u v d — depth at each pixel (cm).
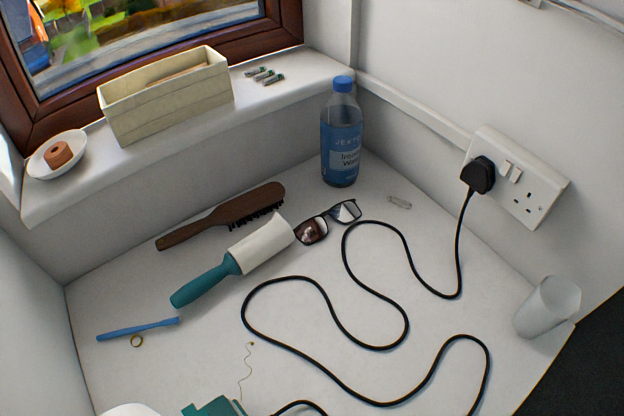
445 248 53.5
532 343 41.1
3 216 35.3
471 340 42.6
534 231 43.7
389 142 64.4
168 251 54.5
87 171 41.6
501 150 39.3
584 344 119.2
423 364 40.9
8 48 33.3
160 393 38.5
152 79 49.3
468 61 40.5
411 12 43.8
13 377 23.4
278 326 45.5
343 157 56.9
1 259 32.5
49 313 39.7
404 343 43.1
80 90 45.9
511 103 38.1
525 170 37.3
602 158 30.0
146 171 48.0
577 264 38.7
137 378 39.7
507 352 40.7
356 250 53.9
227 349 43.2
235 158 57.8
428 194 61.7
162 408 37.1
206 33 55.9
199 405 37.7
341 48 58.6
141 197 50.3
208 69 45.4
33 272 40.6
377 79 57.6
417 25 44.3
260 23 58.9
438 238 54.9
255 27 58.9
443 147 52.8
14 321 29.3
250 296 48.3
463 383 38.6
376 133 66.5
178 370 40.9
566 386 107.9
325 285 49.8
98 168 41.9
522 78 34.9
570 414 99.1
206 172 55.7
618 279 33.0
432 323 44.9
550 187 35.0
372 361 41.7
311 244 54.7
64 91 45.6
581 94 29.1
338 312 46.8
